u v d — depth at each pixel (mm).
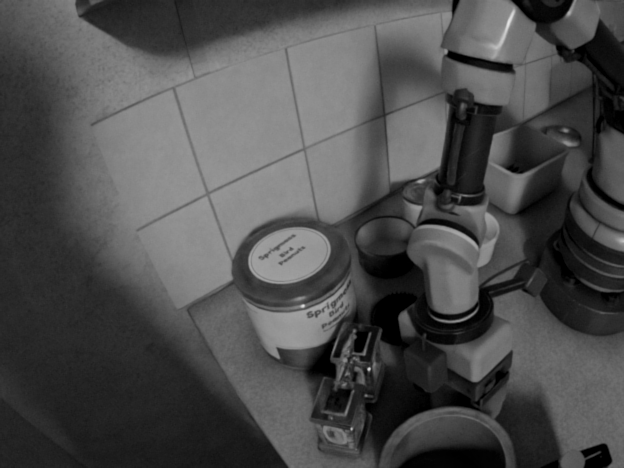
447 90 231
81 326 514
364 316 536
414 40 597
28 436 485
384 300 535
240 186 556
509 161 731
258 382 481
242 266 448
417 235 290
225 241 584
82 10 250
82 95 385
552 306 470
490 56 199
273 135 547
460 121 229
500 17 188
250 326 552
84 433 598
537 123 883
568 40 217
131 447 681
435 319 320
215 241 575
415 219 618
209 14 423
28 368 484
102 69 385
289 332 439
